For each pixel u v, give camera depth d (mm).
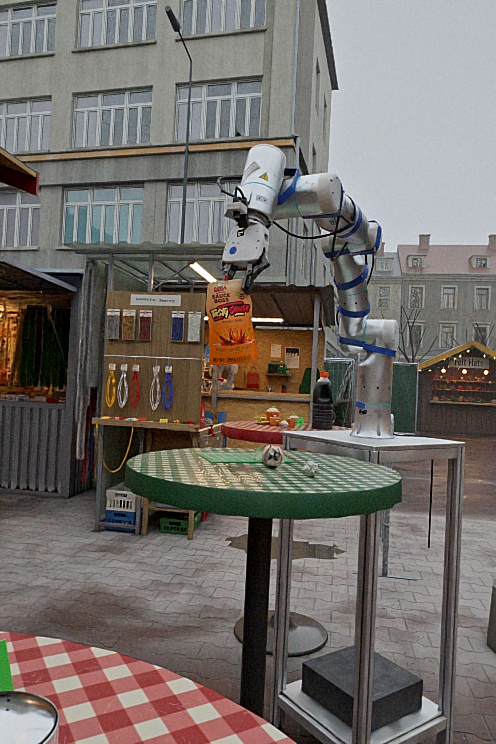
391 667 1959
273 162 1300
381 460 1644
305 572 3642
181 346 4268
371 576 1625
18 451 5564
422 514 5538
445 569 1889
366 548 1632
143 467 1280
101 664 396
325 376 2730
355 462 1545
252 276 1245
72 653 410
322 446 1815
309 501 1070
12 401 5605
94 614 2846
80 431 4495
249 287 1235
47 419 5515
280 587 1957
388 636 2757
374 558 1635
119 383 4271
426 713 1857
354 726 1636
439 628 2878
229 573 3553
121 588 3212
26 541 4019
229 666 2393
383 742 1697
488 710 2153
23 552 3773
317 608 3062
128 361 4339
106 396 4363
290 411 5605
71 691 360
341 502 1093
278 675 1943
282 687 1957
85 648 418
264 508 1058
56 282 5057
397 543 4442
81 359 4466
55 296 5804
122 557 3768
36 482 5532
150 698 357
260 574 1377
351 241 1615
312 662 1967
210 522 4816
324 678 1868
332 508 1087
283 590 1950
